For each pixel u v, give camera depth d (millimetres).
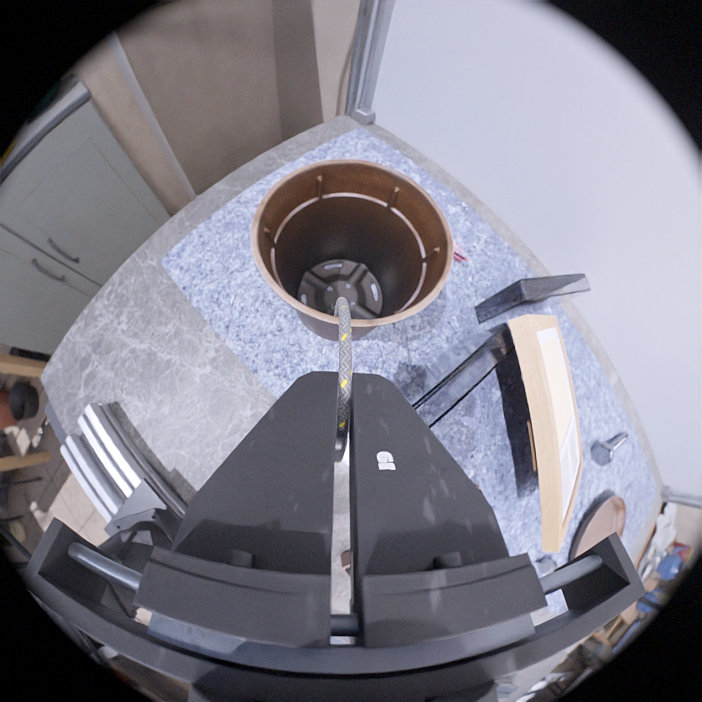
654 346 284
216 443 290
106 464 226
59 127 198
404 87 307
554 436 207
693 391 233
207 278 321
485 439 333
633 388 373
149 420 281
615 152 169
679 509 553
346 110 397
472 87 241
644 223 197
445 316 355
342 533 291
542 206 322
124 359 288
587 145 193
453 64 224
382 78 313
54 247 370
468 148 338
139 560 156
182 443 284
